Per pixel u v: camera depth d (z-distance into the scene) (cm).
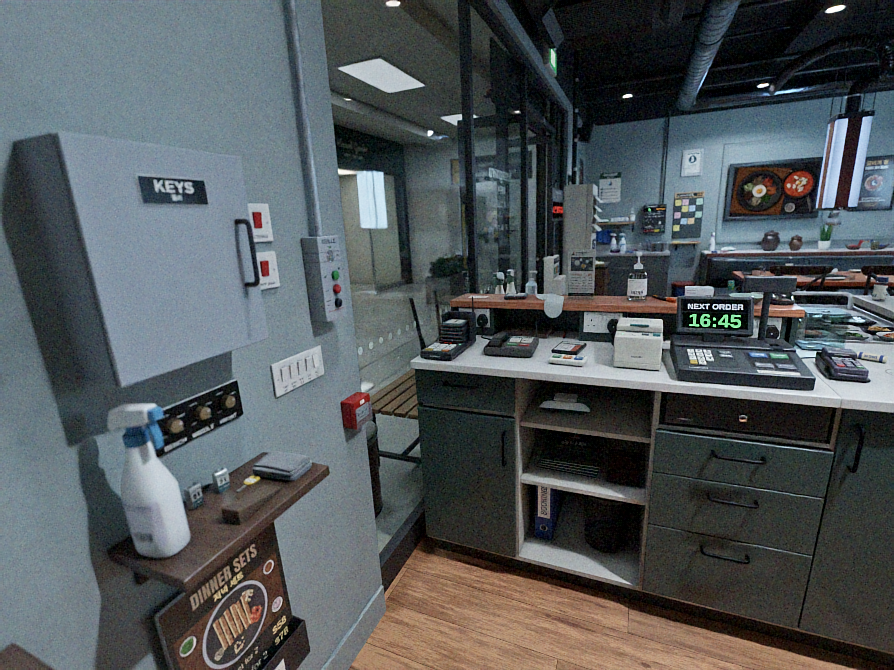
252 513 82.6
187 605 86.6
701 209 608.9
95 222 61.1
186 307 74.4
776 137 557.3
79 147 58.7
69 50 66.0
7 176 60.4
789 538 131.4
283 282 109.7
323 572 131.4
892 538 120.7
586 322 177.6
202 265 76.7
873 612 127.4
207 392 90.7
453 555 192.6
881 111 512.2
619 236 660.4
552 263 312.6
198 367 89.4
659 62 555.9
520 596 169.6
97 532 73.7
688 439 135.8
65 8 65.1
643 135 614.6
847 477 121.3
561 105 468.0
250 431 102.8
